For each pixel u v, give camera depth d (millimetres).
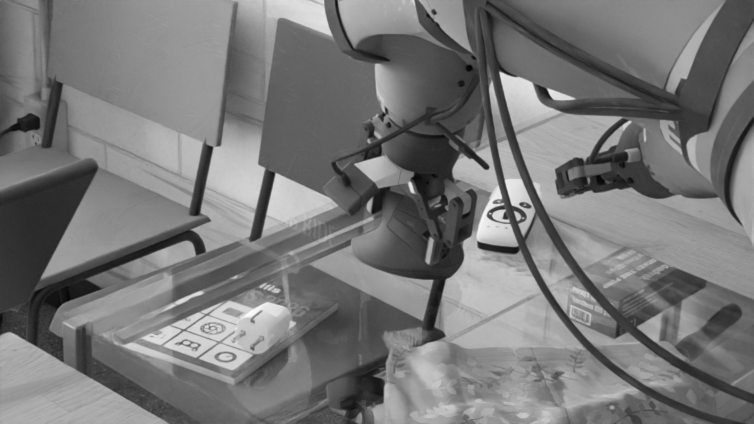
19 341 1763
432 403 1631
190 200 3333
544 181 2061
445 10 1201
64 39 3277
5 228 1464
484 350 1717
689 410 1124
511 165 2096
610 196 2033
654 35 1105
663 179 1569
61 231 1539
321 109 2901
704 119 1080
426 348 1706
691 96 1082
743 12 1075
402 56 1603
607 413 1594
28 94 3578
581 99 1147
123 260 3002
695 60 1080
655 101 1096
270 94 2975
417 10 1431
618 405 1604
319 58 2889
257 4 3060
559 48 1150
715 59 1073
